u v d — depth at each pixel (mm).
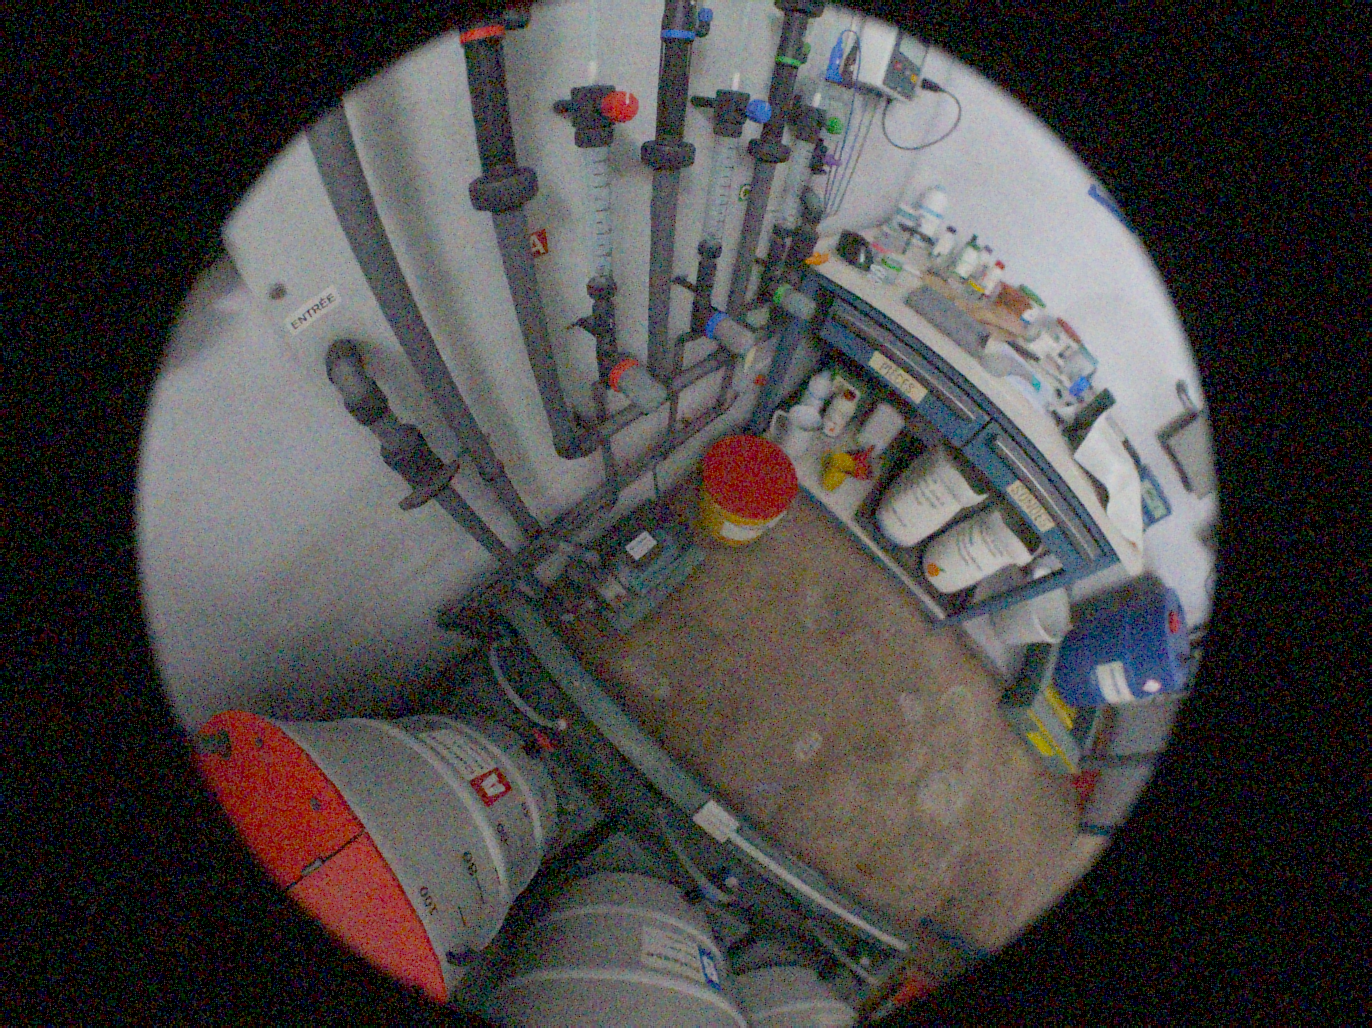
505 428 542
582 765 939
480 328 382
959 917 650
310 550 376
